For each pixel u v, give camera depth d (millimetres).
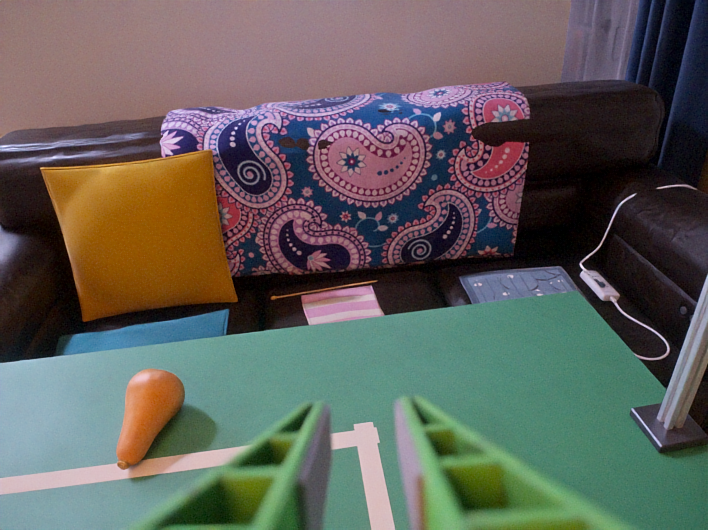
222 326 1301
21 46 1528
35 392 704
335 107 1439
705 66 1597
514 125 1428
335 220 1489
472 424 619
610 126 1463
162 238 1328
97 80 1607
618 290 1438
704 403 1141
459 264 1948
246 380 705
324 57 1665
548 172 1501
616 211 1483
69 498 559
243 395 681
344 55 1670
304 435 74
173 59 1607
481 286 1465
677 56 1722
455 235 1574
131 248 1324
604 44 2498
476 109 1419
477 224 1565
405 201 1485
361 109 1430
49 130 1448
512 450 584
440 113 1410
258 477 58
